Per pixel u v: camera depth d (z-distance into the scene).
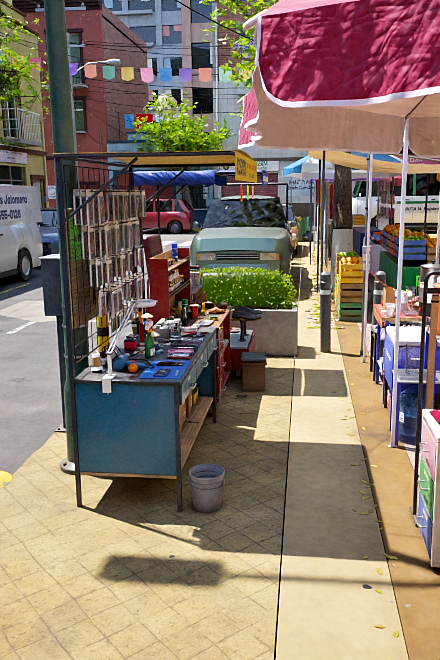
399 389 4.620
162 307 5.188
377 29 0.903
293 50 0.983
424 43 0.854
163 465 3.749
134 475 3.779
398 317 4.493
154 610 2.905
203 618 2.846
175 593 3.023
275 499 3.919
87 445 3.786
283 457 4.531
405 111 2.420
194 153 3.341
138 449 3.749
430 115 2.454
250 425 5.155
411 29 0.872
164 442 3.719
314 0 0.973
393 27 0.880
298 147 2.037
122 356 3.912
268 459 4.500
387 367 5.245
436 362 4.904
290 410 5.493
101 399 3.716
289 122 1.992
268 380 6.368
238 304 7.286
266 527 3.597
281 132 1.979
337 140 2.171
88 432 3.768
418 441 3.585
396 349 4.539
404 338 4.958
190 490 4.051
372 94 0.923
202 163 4.815
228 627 2.786
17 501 3.946
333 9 0.938
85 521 3.692
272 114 1.951
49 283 4.807
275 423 5.192
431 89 0.853
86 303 4.184
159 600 2.974
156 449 3.735
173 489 4.068
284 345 7.255
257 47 1.017
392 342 5.052
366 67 0.922
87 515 3.760
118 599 2.987
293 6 0.988
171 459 3.735
